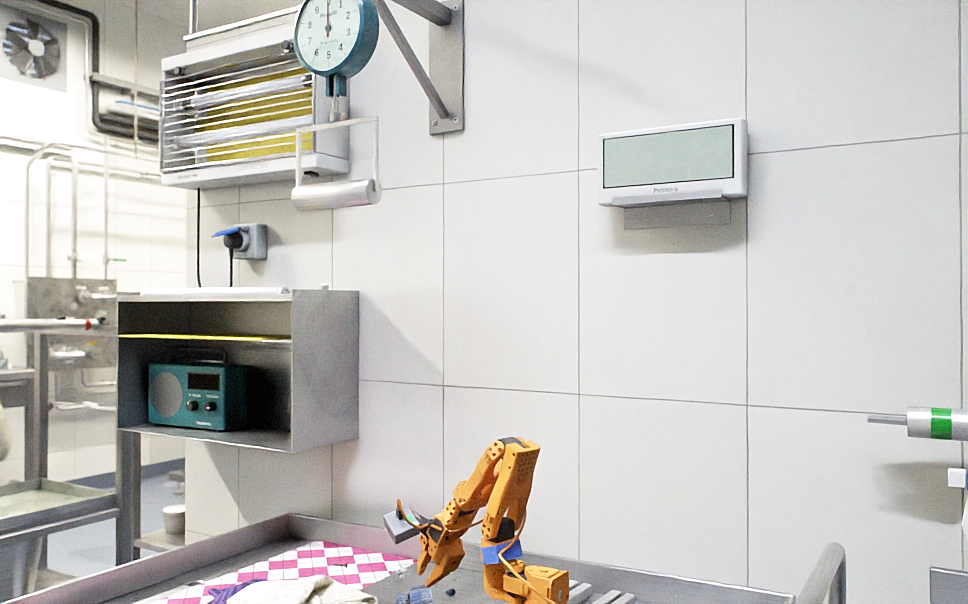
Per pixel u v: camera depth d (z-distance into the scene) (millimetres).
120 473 3022
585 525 1403
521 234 1475
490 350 1509
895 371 1150
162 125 1854
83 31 5324
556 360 1436
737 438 1267
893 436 1151
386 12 1384
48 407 3350
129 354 1818
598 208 1395
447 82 1556
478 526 1520
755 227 1255
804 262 1216
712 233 1290
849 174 1184
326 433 1588
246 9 5693
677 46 1323
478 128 1527
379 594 1345
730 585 1218
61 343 4988
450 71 1552
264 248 1814
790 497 1224
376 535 1579
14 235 4925
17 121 4945
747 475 1258
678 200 1267
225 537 1554
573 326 1418
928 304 1129
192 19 2030
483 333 1517
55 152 5153
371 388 1660
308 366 1545
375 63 1661
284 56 1754
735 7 1274
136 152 5259
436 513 1571
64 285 5007
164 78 1861
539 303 1455
